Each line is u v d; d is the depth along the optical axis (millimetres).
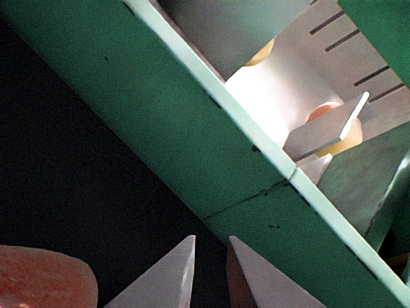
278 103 1410
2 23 395
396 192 692
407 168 710
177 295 154
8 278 334
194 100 370
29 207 375
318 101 1472
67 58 398
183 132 391
